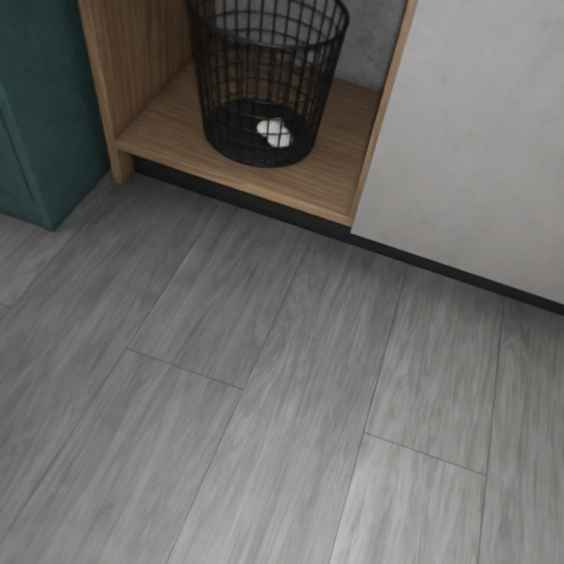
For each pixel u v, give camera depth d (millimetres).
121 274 845
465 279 949
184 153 890
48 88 745
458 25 579
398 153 722
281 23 1053
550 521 718
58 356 744
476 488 729
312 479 699
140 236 898
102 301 809
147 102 948
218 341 801
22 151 741
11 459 653
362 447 737
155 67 934
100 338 771
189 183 968
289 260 920
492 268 830
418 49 610
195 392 746
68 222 890
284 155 923
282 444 721
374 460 729
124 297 820
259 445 715
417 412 784
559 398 840
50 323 773
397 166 738
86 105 844
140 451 684
